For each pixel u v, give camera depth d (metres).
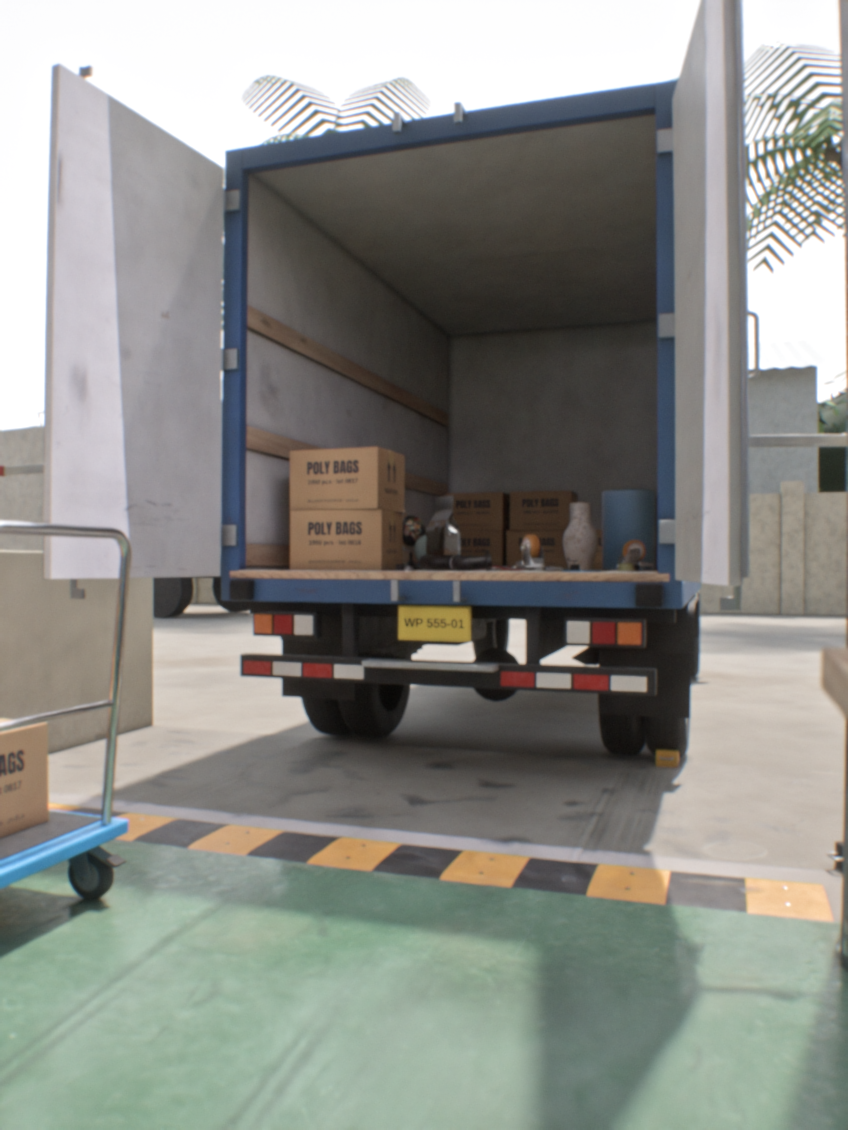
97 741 4.248
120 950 1.938
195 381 3.397
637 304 5.603
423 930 2.067
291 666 3.490
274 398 3.928
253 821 2.946
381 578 3.373
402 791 3.353
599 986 1.784
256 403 3.776
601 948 1.965
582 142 3.432
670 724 3.701
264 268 3.831
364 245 4.584
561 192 3.908
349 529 3.668
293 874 2.441
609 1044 1.561
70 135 2.810
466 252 4.684
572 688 3.148
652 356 5.971
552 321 6.019
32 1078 1.435
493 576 3.237
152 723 4.676
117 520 3.027
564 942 1.999
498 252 4.682
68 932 2.029
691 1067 1.483
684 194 2.767
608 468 6.065
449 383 6.419
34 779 2.195
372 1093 1.412
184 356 3.337
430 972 1.849
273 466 3.923
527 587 3.198
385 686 4.734
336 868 2.493
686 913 2.162
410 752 4.053
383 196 3.963
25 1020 1.623
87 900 2.228
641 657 3.611
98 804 3.131
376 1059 1.514
